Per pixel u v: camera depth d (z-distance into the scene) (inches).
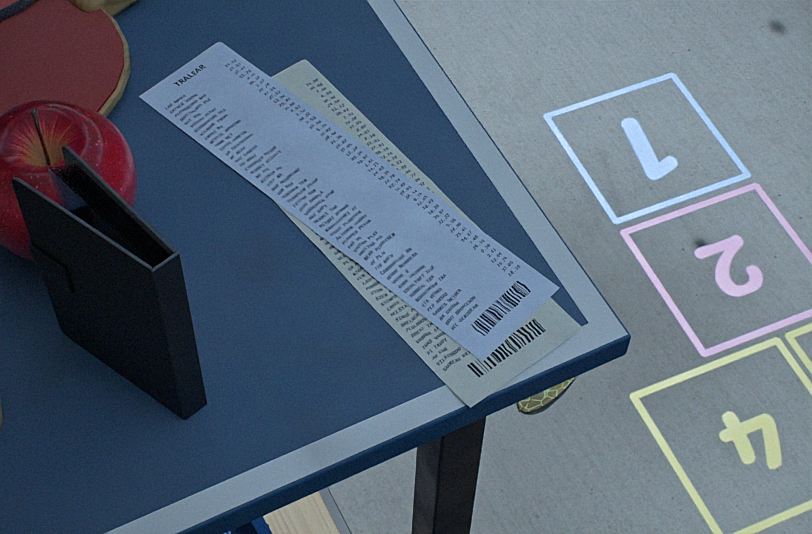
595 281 64.23
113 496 24.17
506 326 26.55
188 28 31.09
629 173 68.24
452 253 27.55
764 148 69.54
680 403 60.46
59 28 30.06
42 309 26.44
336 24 31.35
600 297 27.08
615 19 74.71
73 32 29.99
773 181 68.26
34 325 26.22
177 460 24.63
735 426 59.86
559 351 26.29
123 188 25.56
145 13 31.31
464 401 25.47
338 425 25.17
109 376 25.61
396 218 27.94
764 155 69.26
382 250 27.45
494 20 74.33
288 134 29.26
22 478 24.31
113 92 29.13
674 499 57.68
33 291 26.68
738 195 67.65
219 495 24.23
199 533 24.05
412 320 26.58
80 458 24.58
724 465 58.73
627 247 65.49
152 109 29.60
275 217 27.98
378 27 31.34
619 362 61.61
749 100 71.48
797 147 69.66
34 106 25.63
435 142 29.35
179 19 31.25
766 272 64.91
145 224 21.83
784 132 70.23
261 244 27.56
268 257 27.37
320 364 25.93
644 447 59.09
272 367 25.85
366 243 27.54
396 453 25.46
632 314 63.19
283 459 24.70
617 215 66.63
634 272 64.62
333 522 47.43
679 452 59.01
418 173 28.78
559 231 65.91
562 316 26.76
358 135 29.35
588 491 57.74
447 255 27.51
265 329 26.35
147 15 31.28
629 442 59.21
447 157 29.11
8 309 26.41
